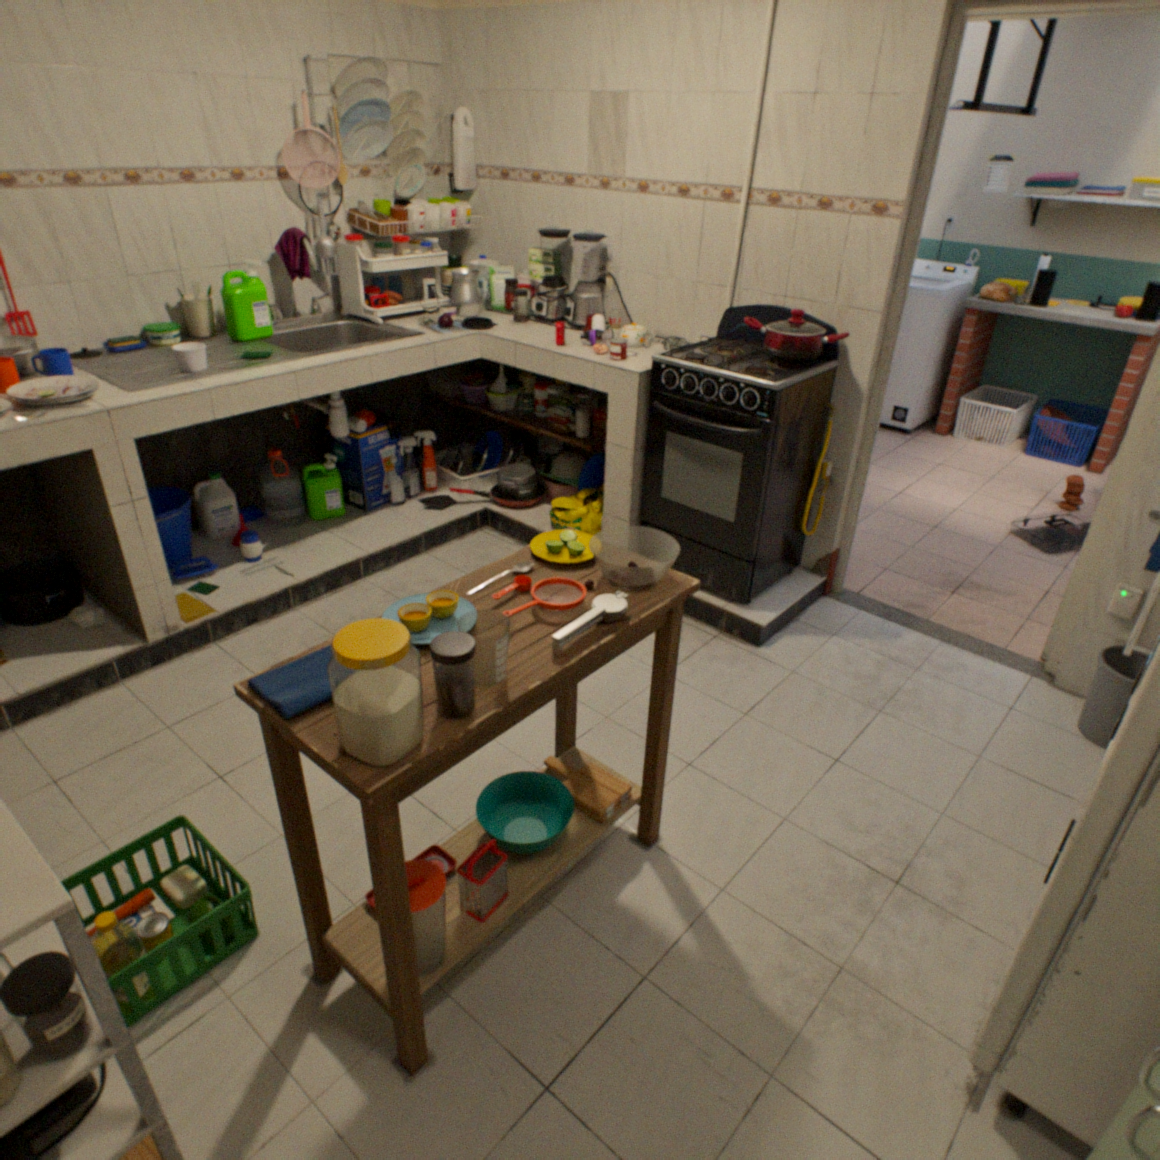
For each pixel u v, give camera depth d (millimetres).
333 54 3264
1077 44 4456
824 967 1895
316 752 1291
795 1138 1573
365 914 1797
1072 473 4720
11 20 2501
